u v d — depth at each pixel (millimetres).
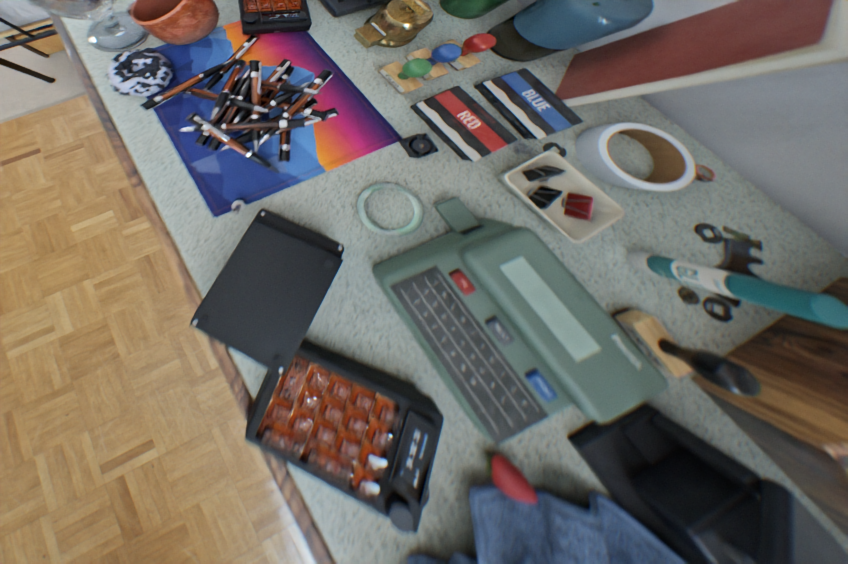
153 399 802
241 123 288
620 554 206
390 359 256
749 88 285
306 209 304
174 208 306
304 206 306
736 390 203
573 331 218
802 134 274
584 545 191
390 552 214
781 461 223
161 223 300
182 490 735
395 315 269
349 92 354
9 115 1120
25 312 881
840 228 287
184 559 691
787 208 309
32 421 787
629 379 207
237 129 288
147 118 344
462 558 206
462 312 237
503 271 233
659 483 209
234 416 788
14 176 1037
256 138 296
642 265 273
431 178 316
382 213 302
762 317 266
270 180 314
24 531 710
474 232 270
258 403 233
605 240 291
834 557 163
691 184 311
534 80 340
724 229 294
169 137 334
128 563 689
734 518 187
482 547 200
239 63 351
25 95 1152
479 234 265
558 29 295
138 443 769
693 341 260
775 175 303
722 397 234
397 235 286
